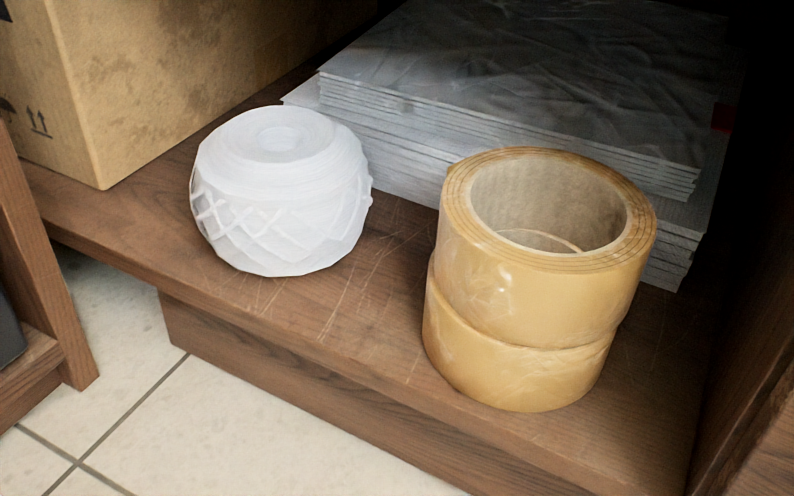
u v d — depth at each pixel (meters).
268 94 0.592
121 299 0.553
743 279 0.362
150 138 0.490
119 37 0.434
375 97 0.454
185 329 0.477
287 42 0.605
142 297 0.556
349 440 0.458
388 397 0.401
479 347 0.319
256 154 0.370
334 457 0.447
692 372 0.365
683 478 0.314
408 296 0.401
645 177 0.403
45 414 0.464
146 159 0.493
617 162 0.404
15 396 0.412
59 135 0.453
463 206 0.315
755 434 0.238
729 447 0.268
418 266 0.423
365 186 0.401
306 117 0.404
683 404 0.348
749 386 0.260
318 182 0.364
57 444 0.446
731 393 0.288
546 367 0.316
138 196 0.467
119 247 0.425
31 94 0.441
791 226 0.289
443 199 0.319
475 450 0.388
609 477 0.314
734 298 0.369
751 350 0.279
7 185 0.359
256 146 0.380
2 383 0.401
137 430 0.457
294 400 0.458
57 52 0.403
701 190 0.414
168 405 0.474
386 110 0.457
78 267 0.580
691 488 0.299
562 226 0.371
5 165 0.354
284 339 0.383
